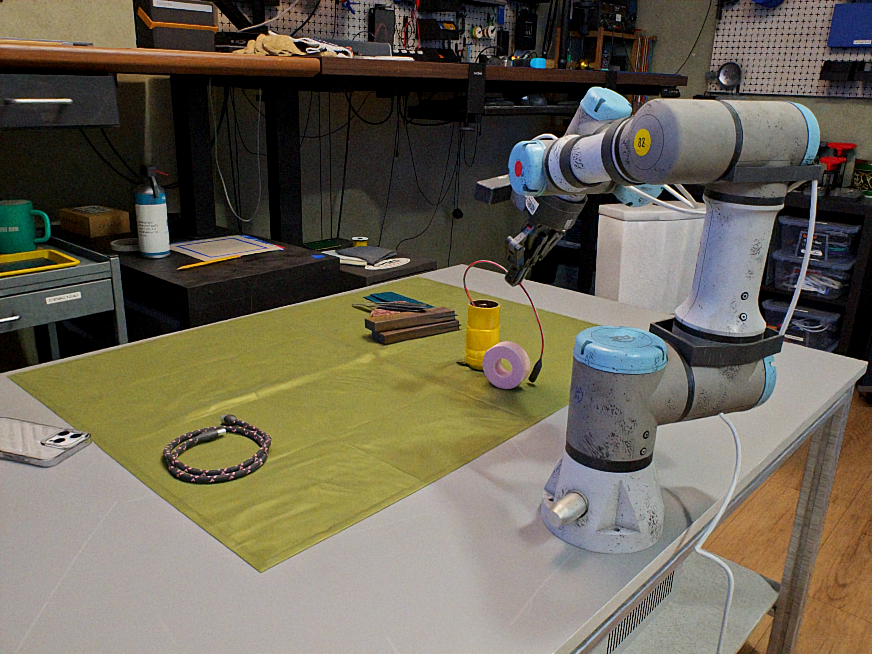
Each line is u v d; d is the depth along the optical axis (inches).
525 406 42.06
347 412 40.60
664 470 35.61
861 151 120.97
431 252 127.16
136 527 29.89
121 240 69.16
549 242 42.38
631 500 28.95
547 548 29.37
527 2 128.61
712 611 54.63
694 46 131.43
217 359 47.49
